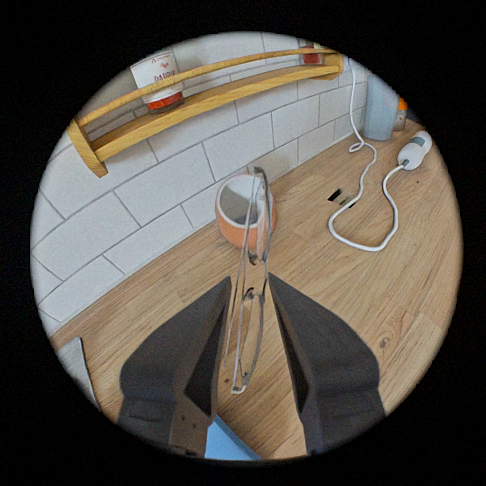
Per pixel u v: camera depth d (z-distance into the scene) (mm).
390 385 167
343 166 418
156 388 50
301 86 331
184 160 284
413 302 214
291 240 311
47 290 243
